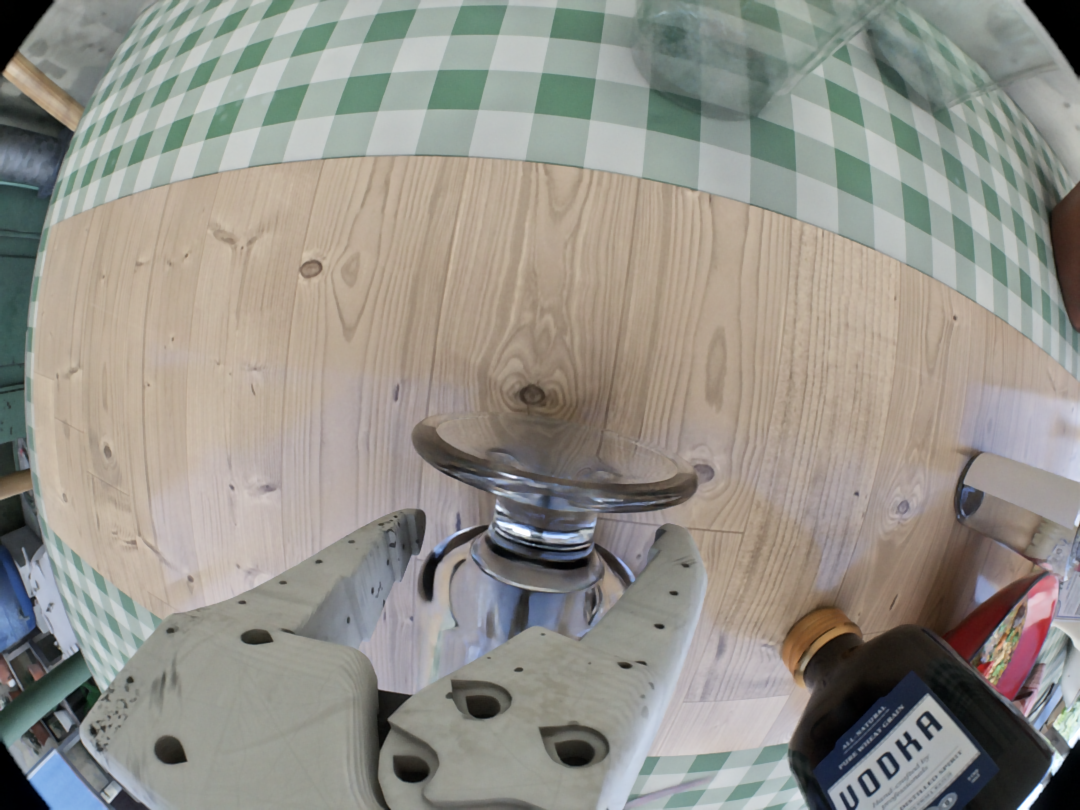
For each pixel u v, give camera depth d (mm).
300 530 143
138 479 146
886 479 131
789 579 137
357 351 134
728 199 124
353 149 127
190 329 136
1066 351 116
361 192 128
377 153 127
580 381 132
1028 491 83
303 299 133
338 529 142
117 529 151
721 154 123
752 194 124
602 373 132
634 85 121
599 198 126
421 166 127
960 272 120
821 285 125
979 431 126
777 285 126
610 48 119
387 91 124
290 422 138
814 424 130
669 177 125
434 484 138
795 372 129
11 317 394
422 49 122
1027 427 124
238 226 131
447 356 133
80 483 151
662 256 127
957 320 122
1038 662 143
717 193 125
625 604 69
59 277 138
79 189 132
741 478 134
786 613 139
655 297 129
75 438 147
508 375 133
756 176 123
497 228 128
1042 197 104
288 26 120
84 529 155
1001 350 121
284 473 140
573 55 120
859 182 120
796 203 123
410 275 131
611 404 133
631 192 125
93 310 138
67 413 146
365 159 127
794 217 124
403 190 128
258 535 144
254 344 136
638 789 154
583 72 121
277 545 144
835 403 129
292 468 140
